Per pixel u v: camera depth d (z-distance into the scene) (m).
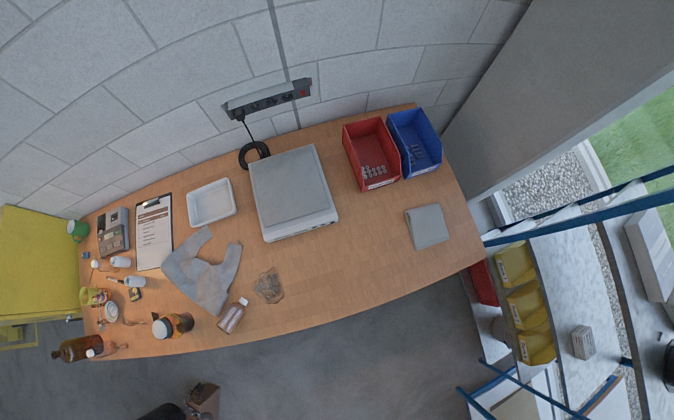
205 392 1.189
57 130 0.398
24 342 1.251
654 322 0.337
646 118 2.286
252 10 0.403
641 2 0.191
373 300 0.726
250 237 0.789
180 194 0.839
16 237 0.478
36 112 0.317
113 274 0.737
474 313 1.375
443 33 0.603
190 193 0.794
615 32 0.268
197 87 0.547
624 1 0.219
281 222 0.729
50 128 0.378
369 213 0.811
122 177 0.735
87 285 0.715
